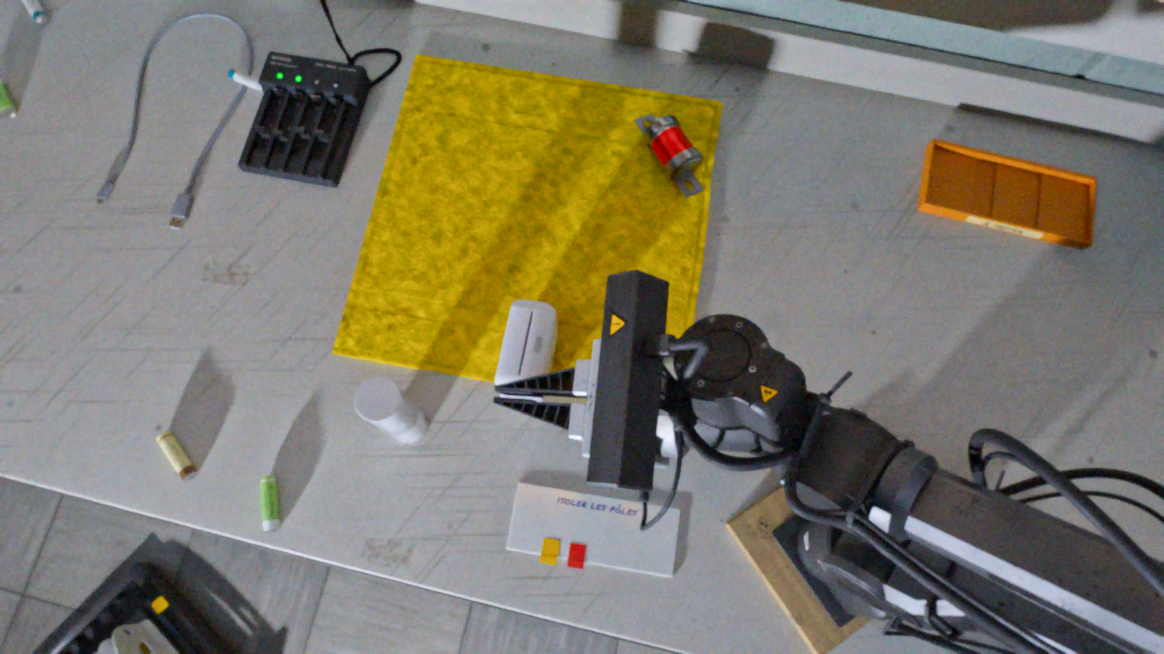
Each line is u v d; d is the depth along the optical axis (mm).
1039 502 687
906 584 501
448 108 812
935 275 754
